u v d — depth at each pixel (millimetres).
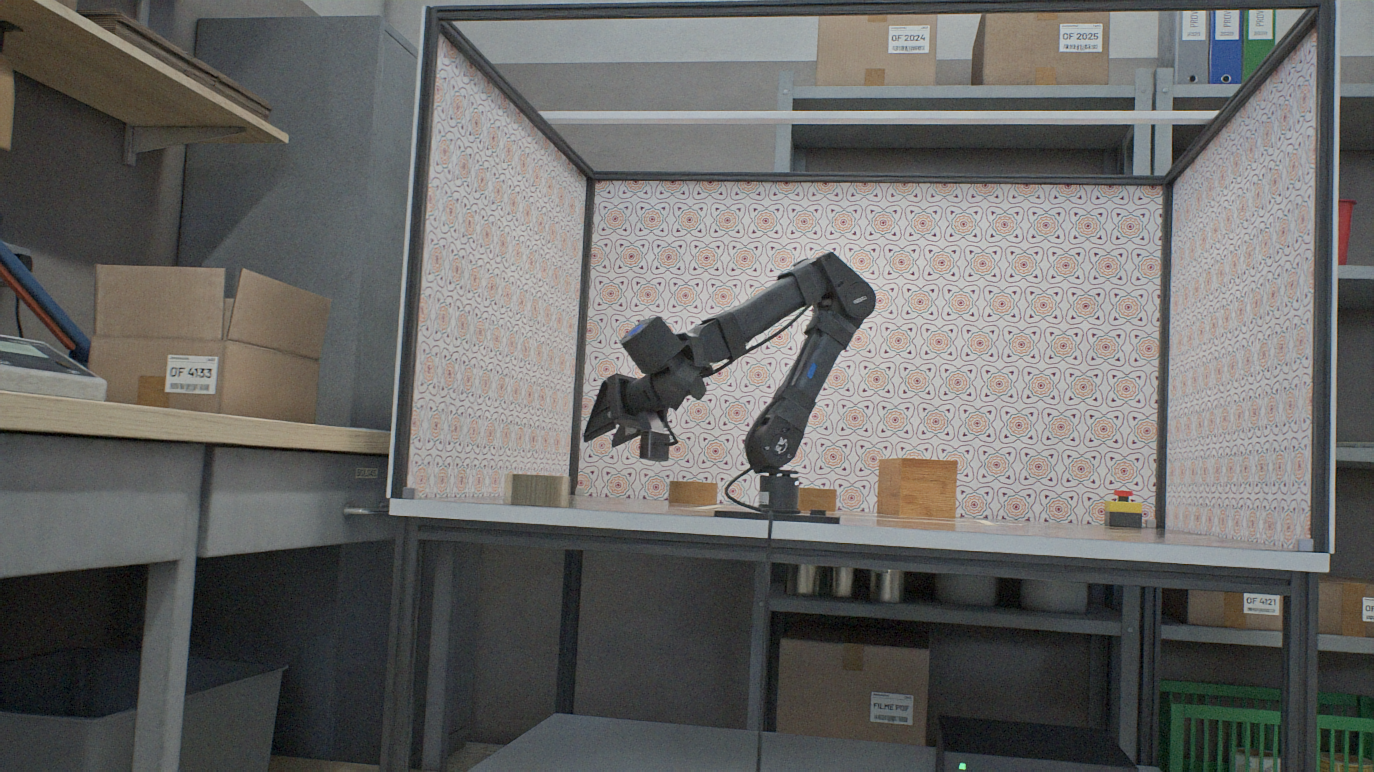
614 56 3582
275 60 2717
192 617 2636
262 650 2602
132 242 2564
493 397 2337
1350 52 3224
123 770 1654
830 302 1876
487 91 2238
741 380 2857
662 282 2911
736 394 2857
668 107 3540
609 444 2899
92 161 2430
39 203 2287
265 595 2611
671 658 3400
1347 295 2963
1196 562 1671
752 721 2896
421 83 1930
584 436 1843
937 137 3280
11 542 1196
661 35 3562
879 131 3253
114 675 2129
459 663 3325
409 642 1865
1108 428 2706
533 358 2581
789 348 2844
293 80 2705
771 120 2460
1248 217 2098
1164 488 2657
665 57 3554
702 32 3541
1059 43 2943
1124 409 2704
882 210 2835
